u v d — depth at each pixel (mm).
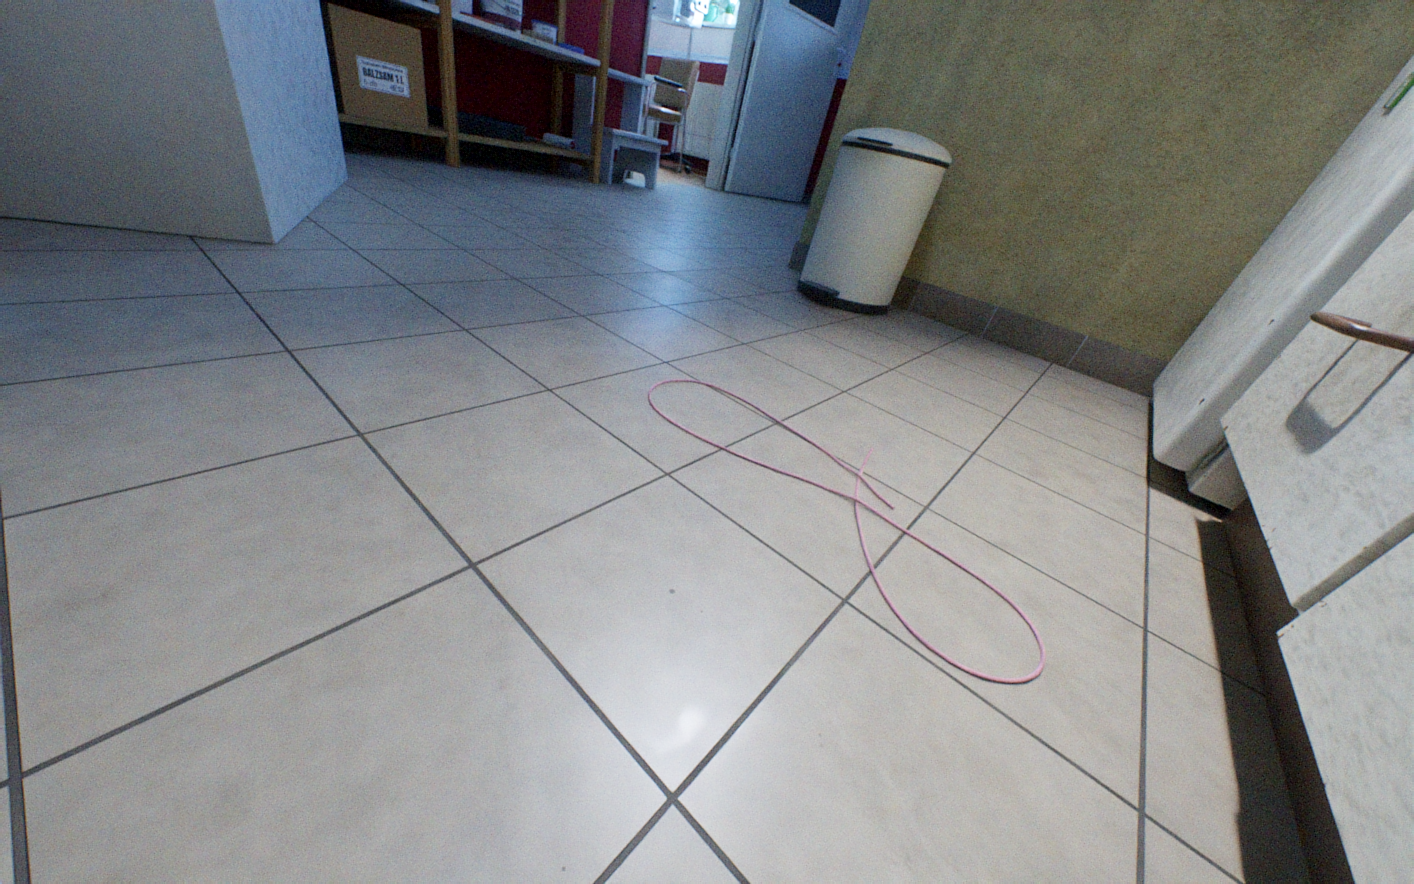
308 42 1060
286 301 641
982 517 529
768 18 3176
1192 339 925
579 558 369
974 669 353
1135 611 445
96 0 611
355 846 209
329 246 859
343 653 276
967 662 358
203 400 438
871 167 1060
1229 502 631
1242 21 856
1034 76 1050
